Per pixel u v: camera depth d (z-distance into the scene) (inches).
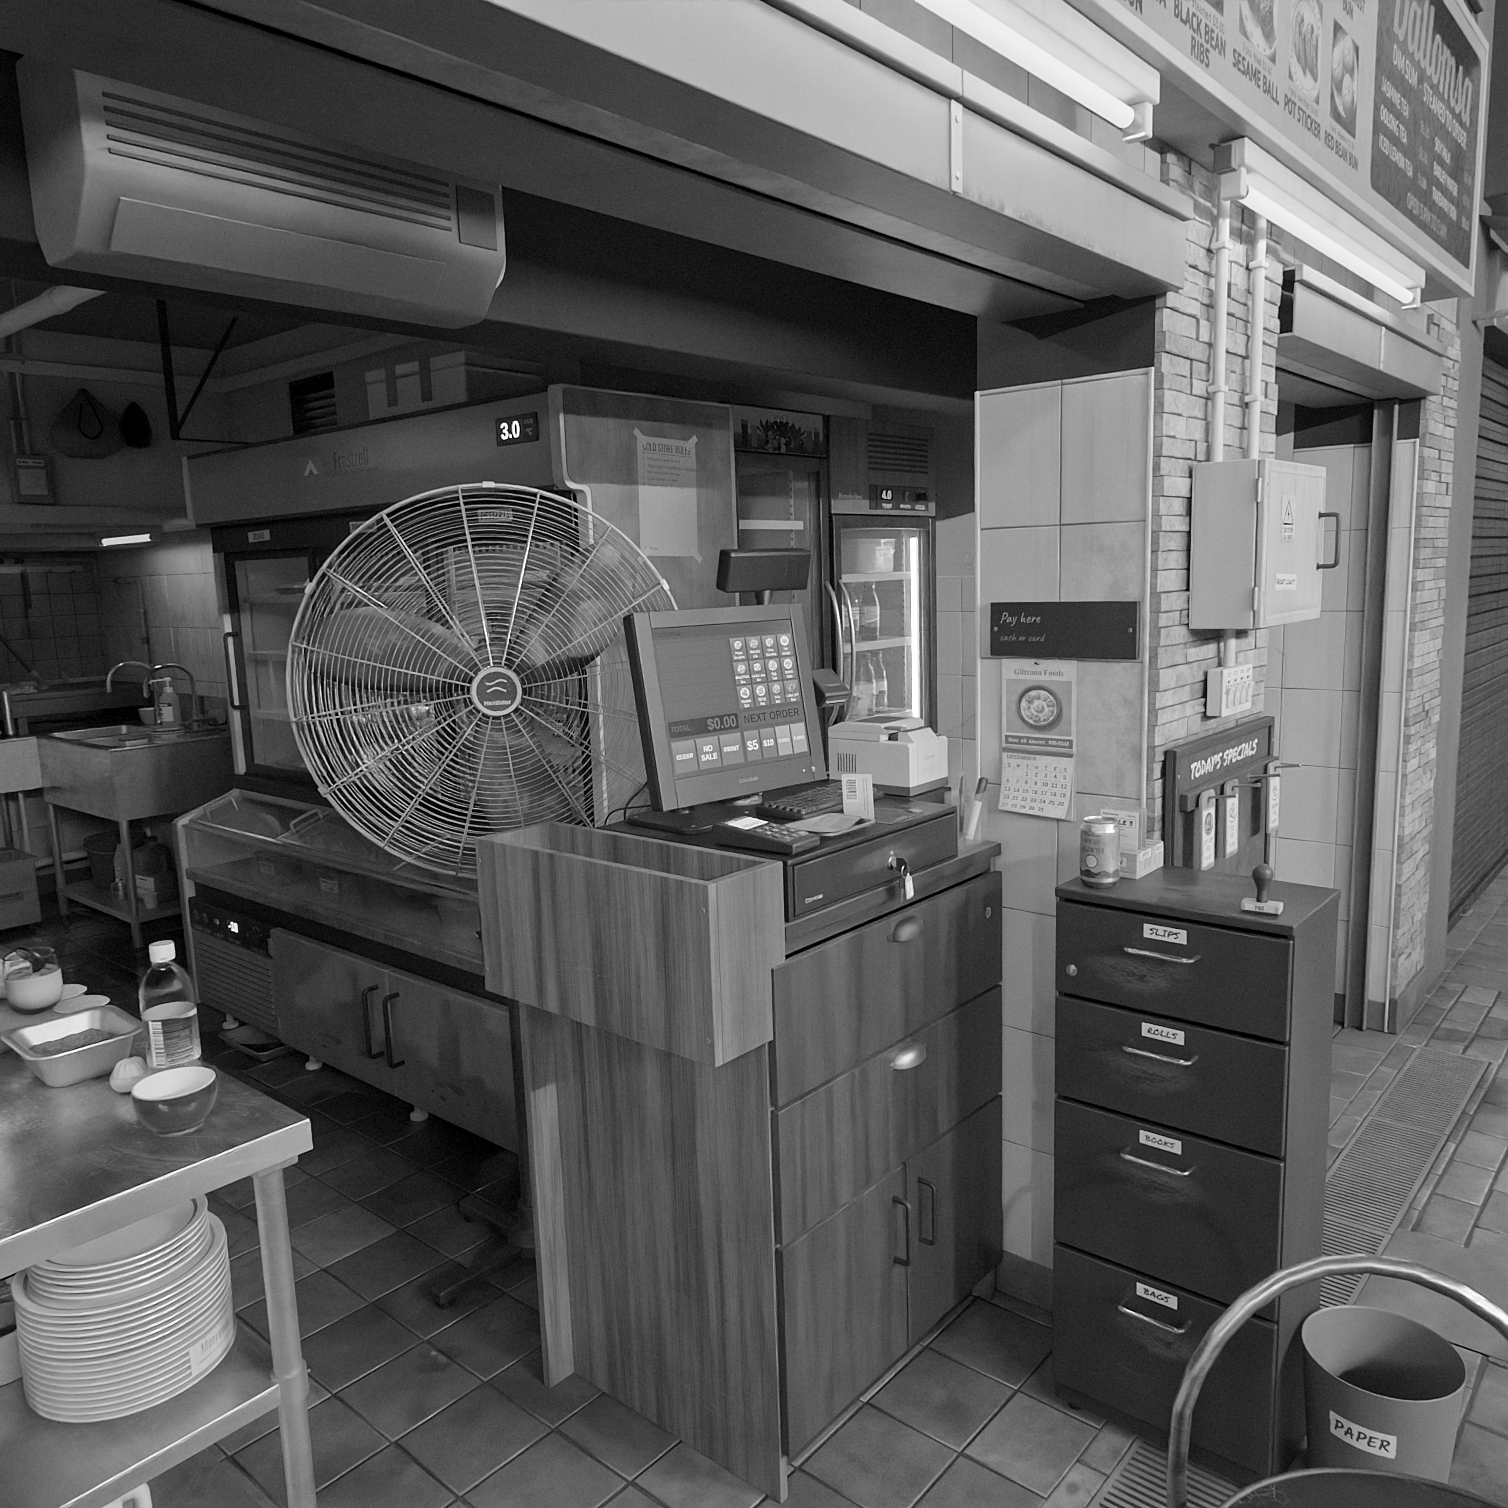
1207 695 89.89
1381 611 144.10
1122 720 85.49
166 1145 60.89
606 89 43.10
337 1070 149.49
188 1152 60.06
